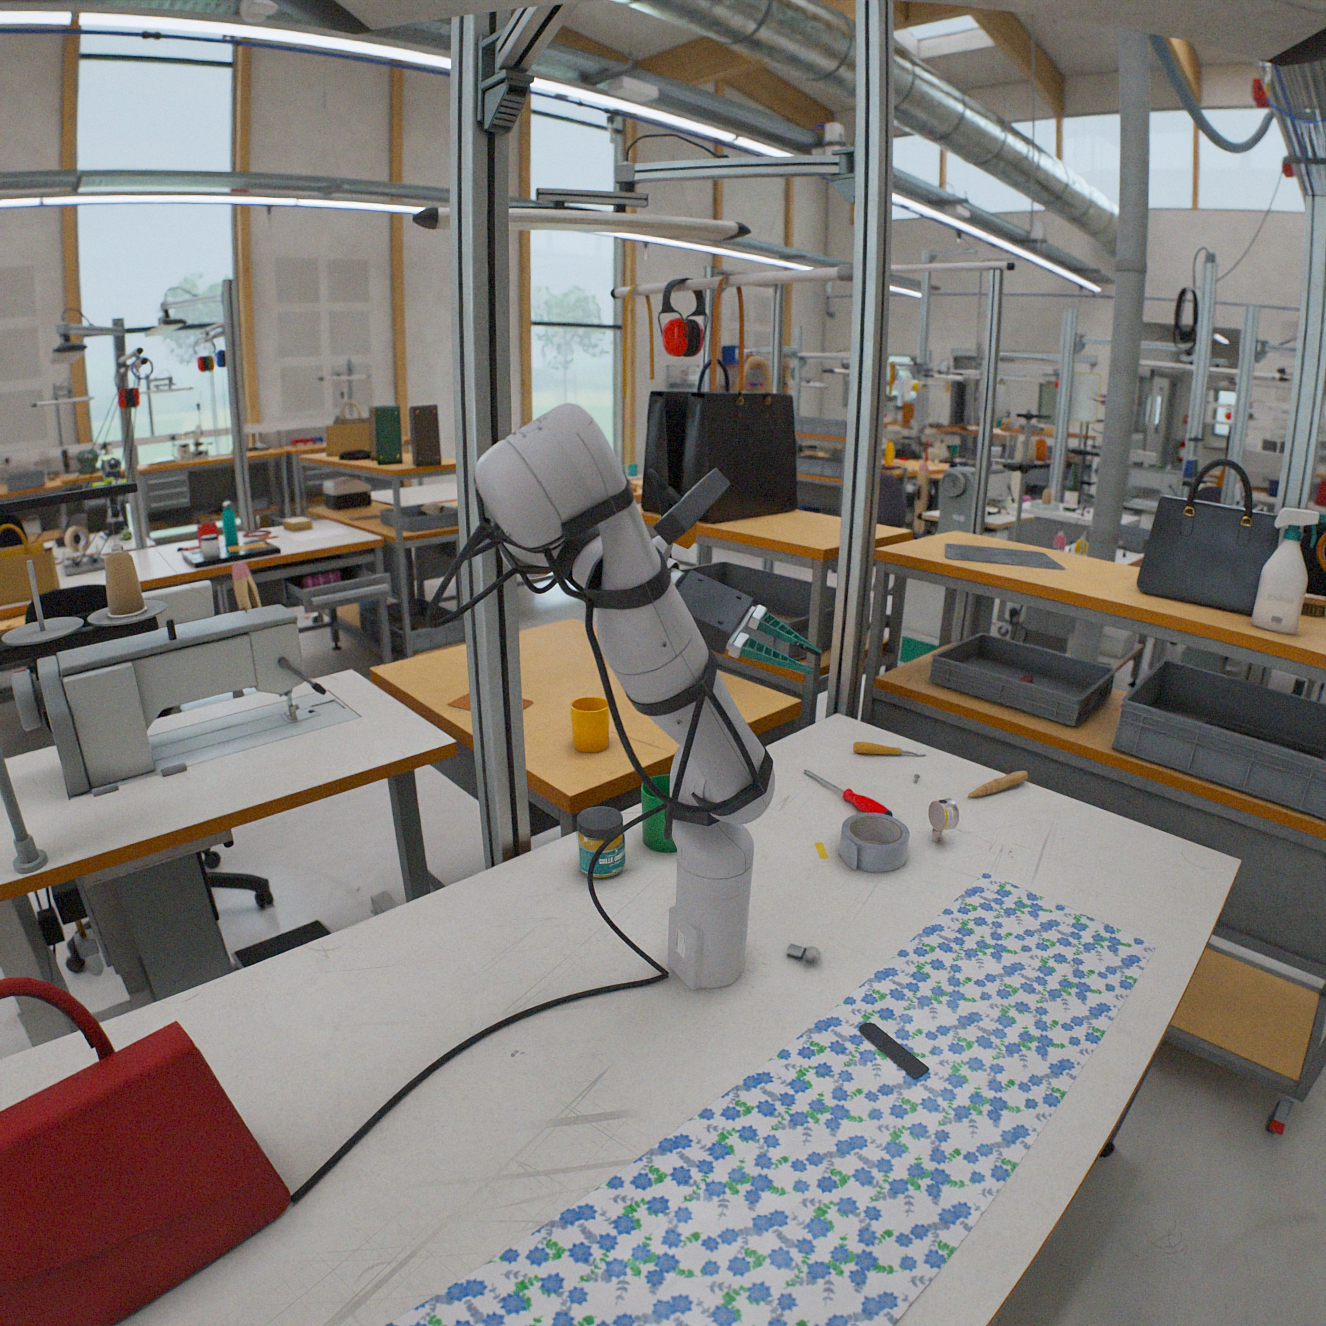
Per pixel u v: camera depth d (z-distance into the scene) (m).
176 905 1.416
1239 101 7.821
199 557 3.254
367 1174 0.683
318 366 8.217
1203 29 0.399
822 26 4.412
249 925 2.145
